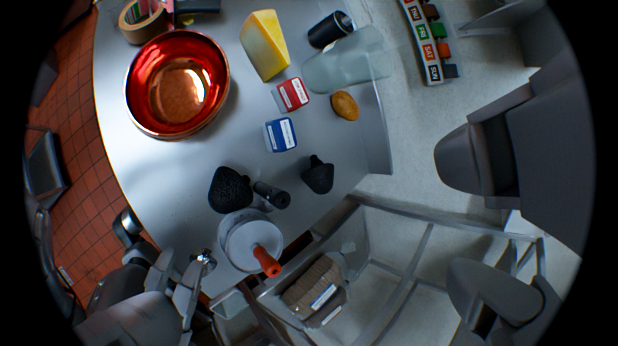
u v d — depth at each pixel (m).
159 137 0.157
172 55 0.183
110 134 0.143
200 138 0.267
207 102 0.256
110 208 0.526
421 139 0.439
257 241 0.296
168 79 0.203
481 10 0.114
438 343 0.349
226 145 0.302
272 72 0.296
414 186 0.528
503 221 0.218
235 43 0.279
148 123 0.180
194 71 0.231
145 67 0.148
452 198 0.418
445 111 0.342
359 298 0.876
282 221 0.399
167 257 0.155
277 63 0.271
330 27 0.323
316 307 0.435
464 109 0.295
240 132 0.318
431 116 0.382
